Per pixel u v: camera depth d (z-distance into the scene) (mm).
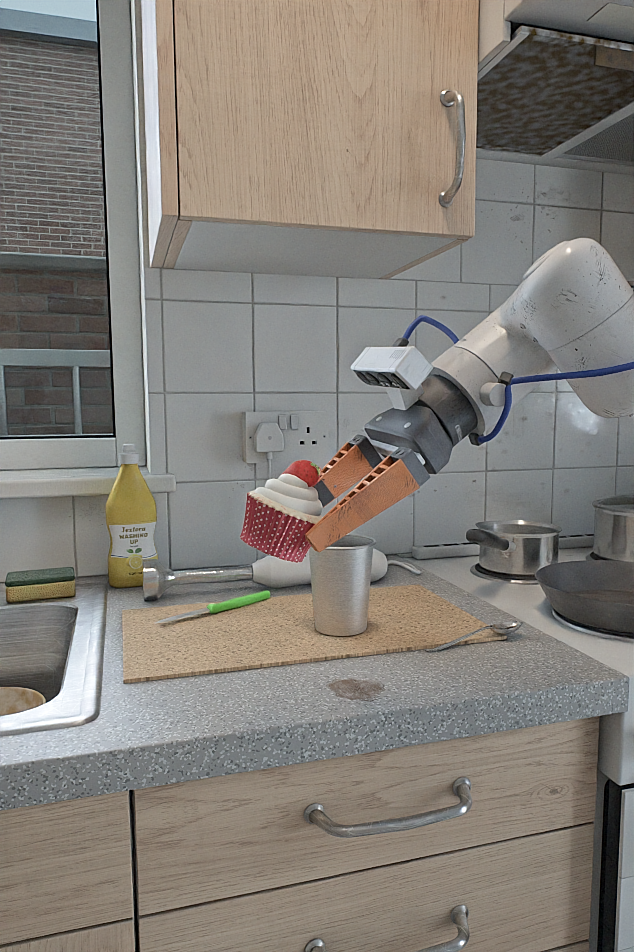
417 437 524
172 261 1061
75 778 551
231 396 1166
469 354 558
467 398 555
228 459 1177
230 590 1041
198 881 631
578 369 514
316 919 670
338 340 1209
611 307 488
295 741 602
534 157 1242
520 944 745
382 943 695
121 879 610
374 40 853
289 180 842
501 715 661
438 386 559
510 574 1102
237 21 805
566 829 747
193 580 1004
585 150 1220
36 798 544
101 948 612
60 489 1077
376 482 518
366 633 826
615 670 718
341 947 682
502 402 540
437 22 874
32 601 981
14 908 586
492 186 1261
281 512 518
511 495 1343
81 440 1253
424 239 932
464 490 1312
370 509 524
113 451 1271
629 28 855
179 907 634
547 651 775
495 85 970
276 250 991
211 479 1172
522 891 738
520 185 1276
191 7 789
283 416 1147
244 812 637
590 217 1326
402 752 677
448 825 702
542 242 1302
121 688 680
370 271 1150
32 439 1236
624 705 702
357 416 1235
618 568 1009
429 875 702
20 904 587
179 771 575
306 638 810
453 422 554
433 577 1112
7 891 583
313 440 1173
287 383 1191
